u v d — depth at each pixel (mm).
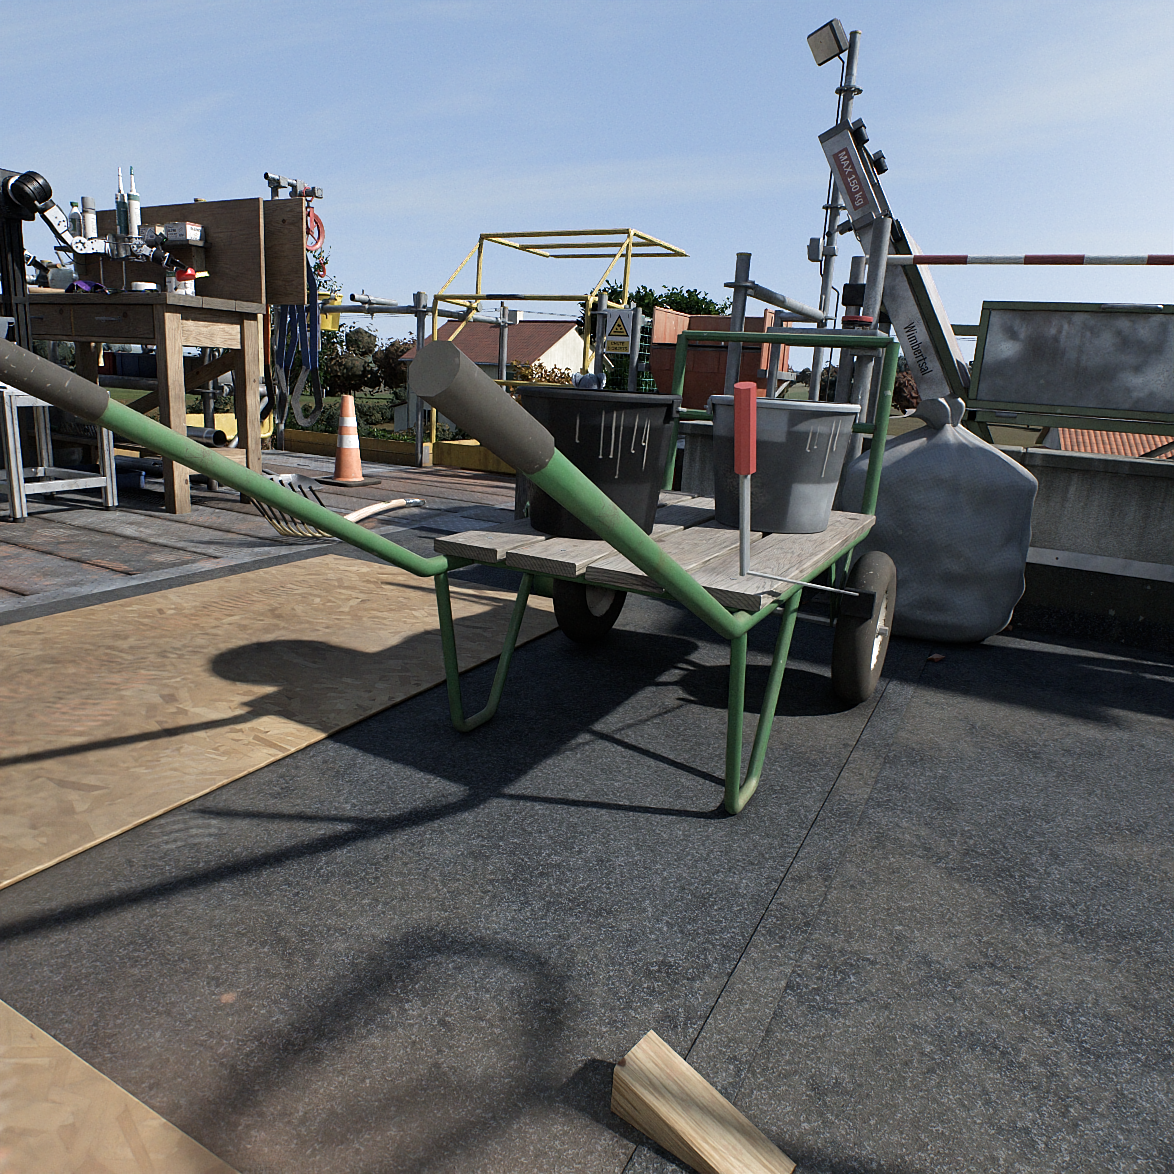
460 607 2220
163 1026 790
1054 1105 756
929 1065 797
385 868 1066
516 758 1393
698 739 1508
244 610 2084
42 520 3062
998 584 2076
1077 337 2466
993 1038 835
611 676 1801
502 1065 771
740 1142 686
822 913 1025
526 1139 696
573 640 1950
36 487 3025
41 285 4300
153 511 3355
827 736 1552
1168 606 2195
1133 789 1402
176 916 949
